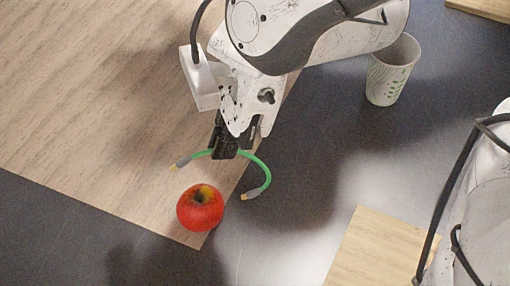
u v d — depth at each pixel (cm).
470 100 111.4
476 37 120.2
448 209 98.8
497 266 50.5
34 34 118.5
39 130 106.0
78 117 107.7
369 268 91.3
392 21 61.6
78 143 104.6
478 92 112.4
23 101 109.4
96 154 103.4
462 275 53.1
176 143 104.9
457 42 119.3
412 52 105.3
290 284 91.3
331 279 90.2
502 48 118.6
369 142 105.8
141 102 109.8
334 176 101.9
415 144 105.8
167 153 103.8
